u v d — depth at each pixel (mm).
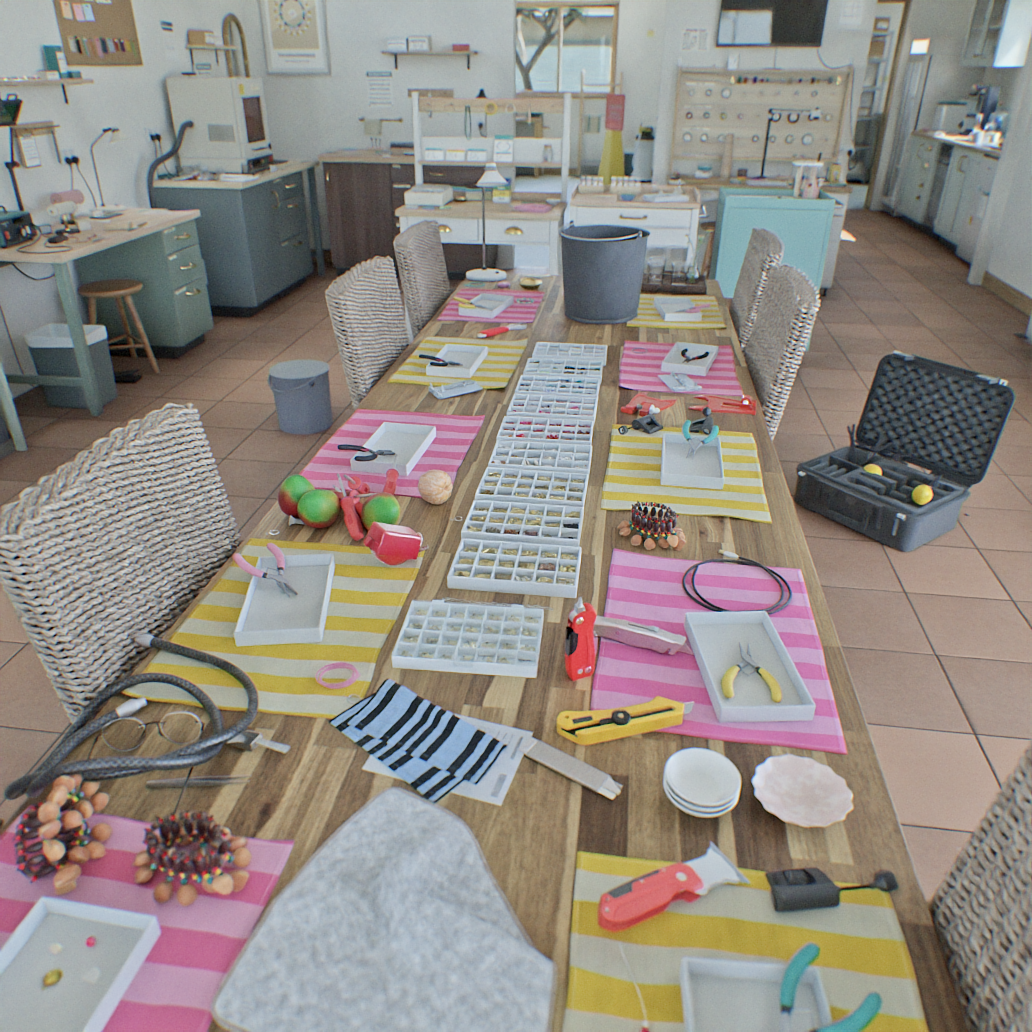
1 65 3989
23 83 3949
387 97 6451
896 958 794
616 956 795
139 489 1261
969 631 2516
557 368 2285
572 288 2715
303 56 6386
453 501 1624
